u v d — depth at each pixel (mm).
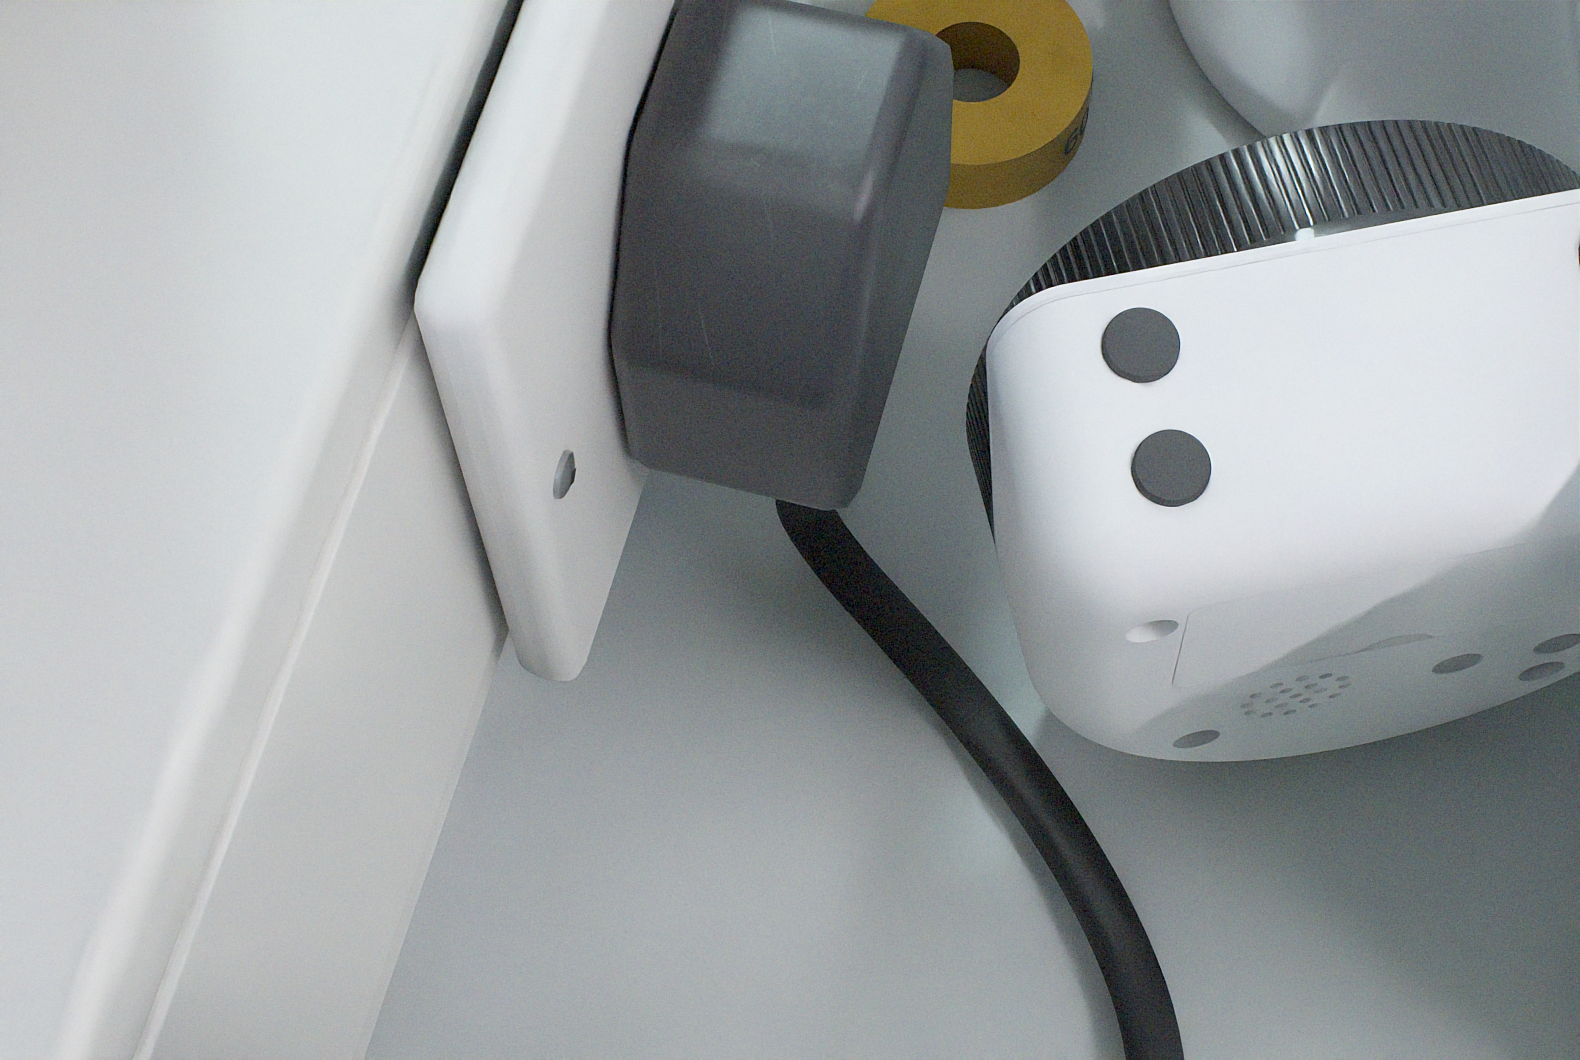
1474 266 306
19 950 229
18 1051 226
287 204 258
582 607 321
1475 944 359
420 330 261
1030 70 402
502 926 364
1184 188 319
